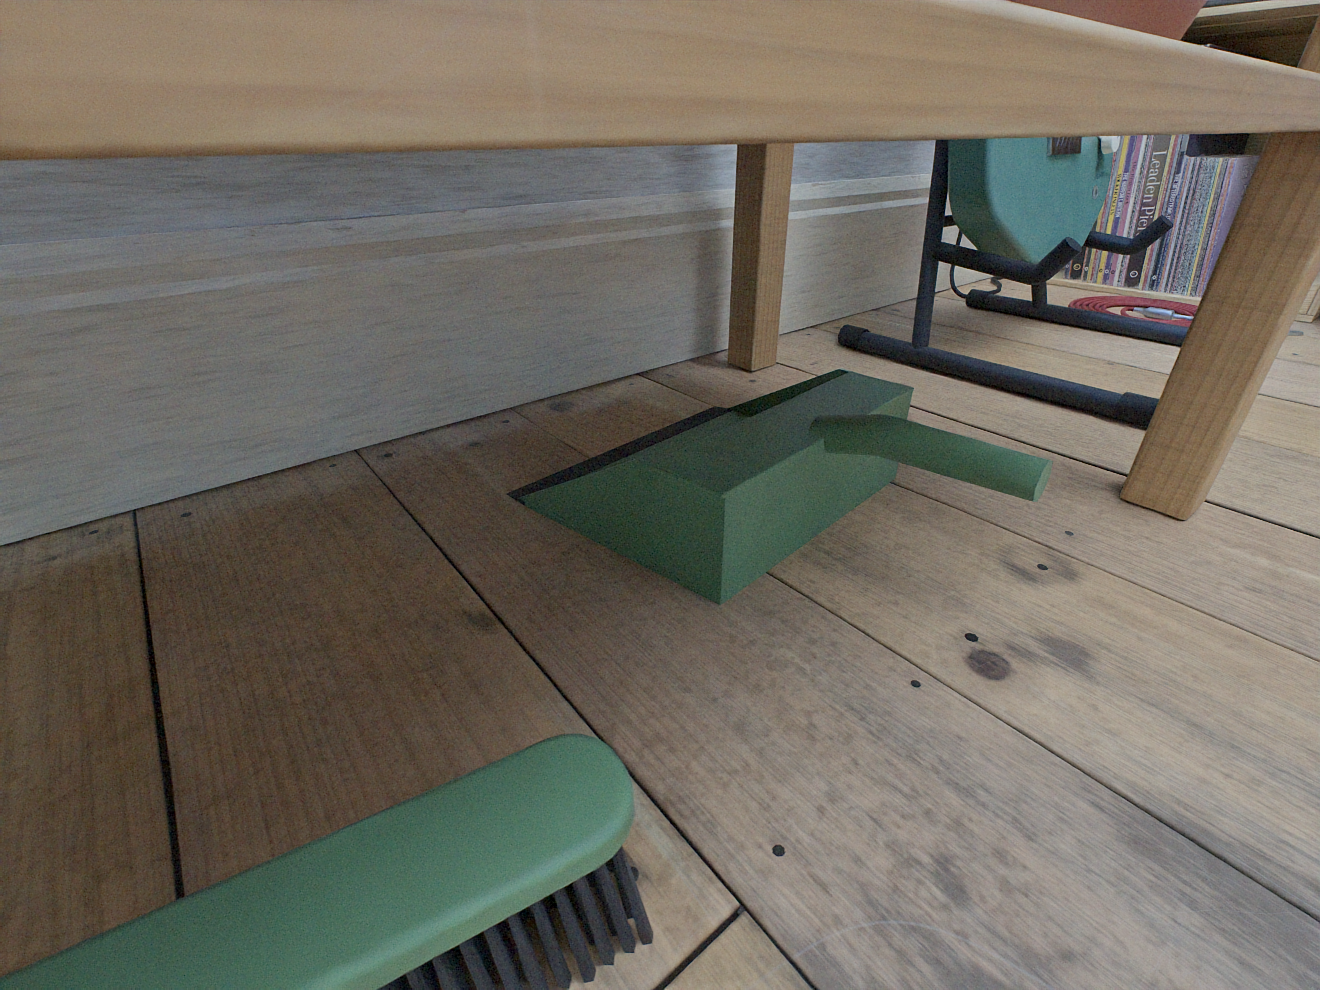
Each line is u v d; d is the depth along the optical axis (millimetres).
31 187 355
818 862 219
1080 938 197
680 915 204
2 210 351
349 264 456
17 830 231
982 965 191
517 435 533
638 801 239
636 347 650
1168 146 879
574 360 608
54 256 363
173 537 401
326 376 472
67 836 229
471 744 262
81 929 202
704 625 325
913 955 194
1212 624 321
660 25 57
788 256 743
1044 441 514
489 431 541
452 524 412
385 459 497
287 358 451
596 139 59
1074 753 255
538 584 356
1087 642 311
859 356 715
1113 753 255
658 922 202
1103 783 245
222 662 305
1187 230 895
